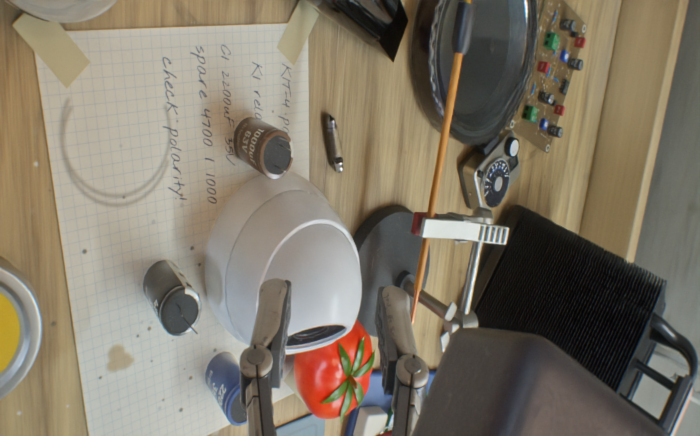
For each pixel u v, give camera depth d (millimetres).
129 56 258
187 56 275
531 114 442
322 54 324
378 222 368
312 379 332
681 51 493
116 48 254
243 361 180
